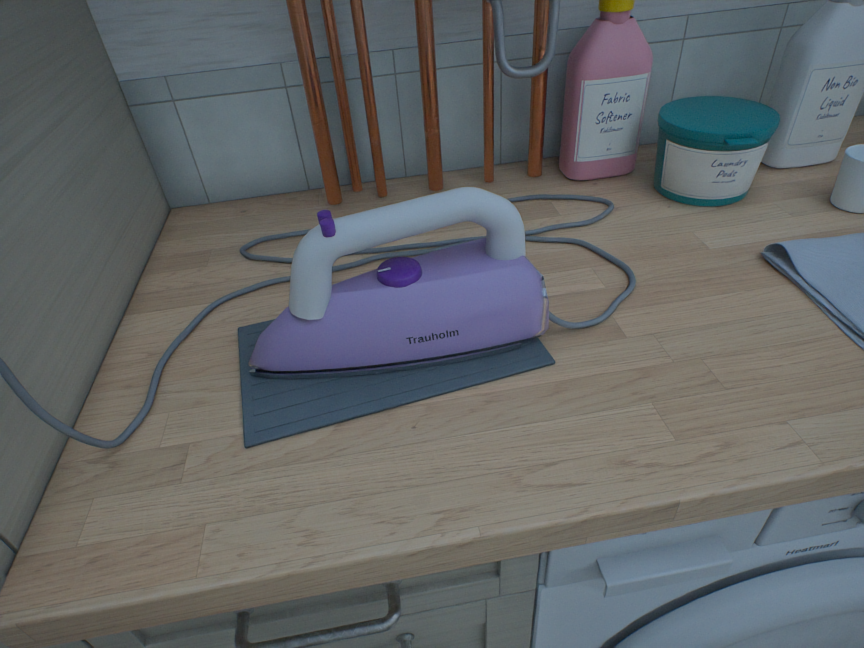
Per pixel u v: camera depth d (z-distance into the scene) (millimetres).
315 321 492
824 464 413
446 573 509
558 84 809
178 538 404
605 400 477
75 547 405
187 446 471
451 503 410
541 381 500
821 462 415
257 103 761
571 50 782
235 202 835
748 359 503
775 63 840
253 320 603
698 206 724
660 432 447
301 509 416
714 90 852
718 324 543
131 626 389
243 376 528
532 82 746
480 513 402
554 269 636
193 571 384
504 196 786
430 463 440
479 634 604
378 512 409
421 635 565
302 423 477
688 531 511
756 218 691
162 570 386
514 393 491
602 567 509
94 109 642
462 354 520
